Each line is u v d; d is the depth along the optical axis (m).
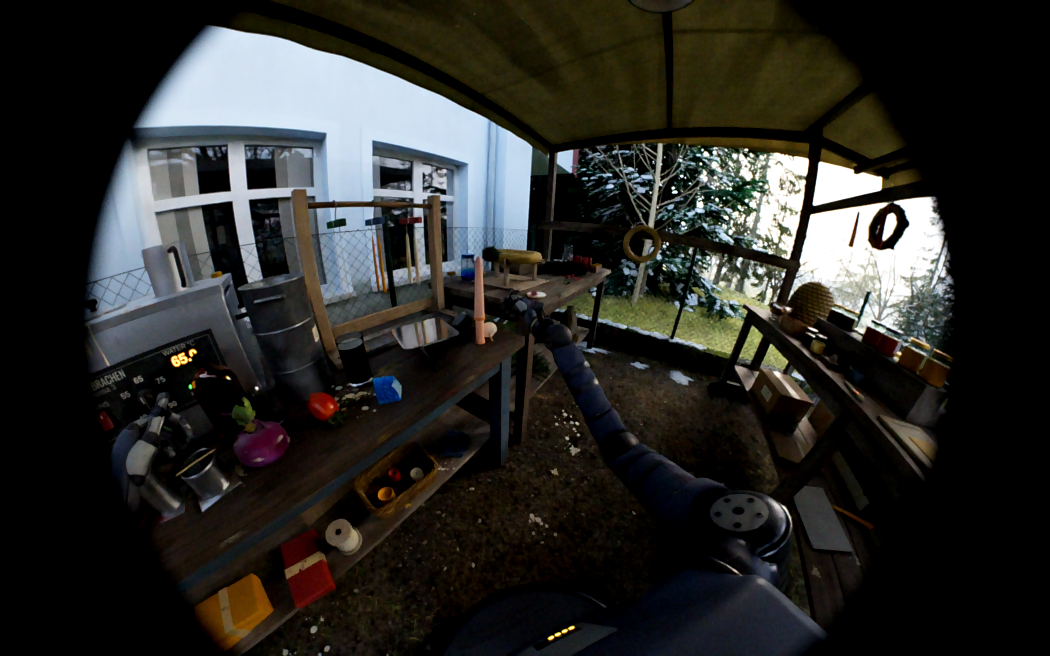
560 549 0.727
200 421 0.254
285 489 0.253
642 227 1.575
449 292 1.097
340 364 0.575
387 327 0.867
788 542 0.103
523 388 1.084
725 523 0.151
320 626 0.349
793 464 0.644
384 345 0.701
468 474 1.036
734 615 0.062
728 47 0.471
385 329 0.807
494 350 0.745
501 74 0.873
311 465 0.307
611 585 0.585
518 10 0.482
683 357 2.017
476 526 0.804
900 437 0.180
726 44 0.461
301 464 0.303
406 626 0.432
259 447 0.250
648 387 1.741
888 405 0.287
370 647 0.345
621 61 0.745
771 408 0.935
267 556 0.387
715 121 1.107
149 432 0.095
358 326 0.720
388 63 0.650
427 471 0.826
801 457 0.648
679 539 0.205
